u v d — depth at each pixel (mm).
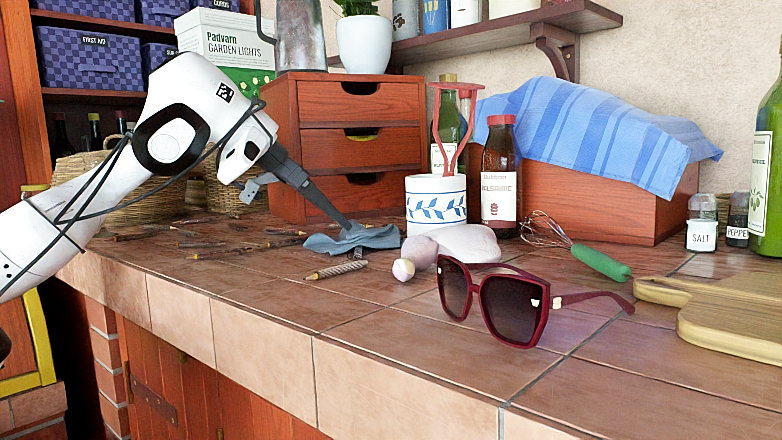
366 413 416
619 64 1045
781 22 857
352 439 434
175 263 774
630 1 1014
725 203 821
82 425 1324
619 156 768
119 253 870
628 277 565
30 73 1404
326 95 1095
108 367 1012
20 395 1040
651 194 750
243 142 717
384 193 1189
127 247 924
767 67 878
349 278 647
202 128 706
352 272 678
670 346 402
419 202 809
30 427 1075
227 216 1306
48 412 1079
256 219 1228
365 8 1105
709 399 320
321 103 1092
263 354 520
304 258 774
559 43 1053
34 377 1058
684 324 408
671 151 720
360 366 413
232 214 1258
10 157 1584
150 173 821
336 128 1149
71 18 1462
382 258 754
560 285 581
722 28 915
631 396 327
